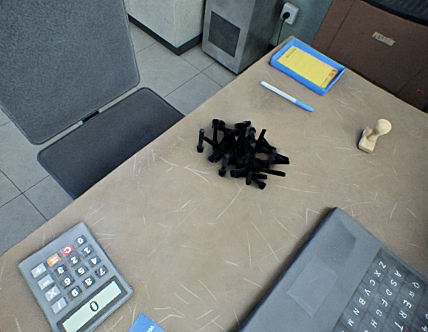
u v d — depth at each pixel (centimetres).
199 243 49.0
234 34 161.7
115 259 46.1
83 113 92.0
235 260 48.2
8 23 63.0
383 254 49.7
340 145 64.3
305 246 49.0
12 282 43.0
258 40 172.3
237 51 168.2
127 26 86.4
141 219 50.0
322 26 130.5
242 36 158.8
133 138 93.9
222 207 52.9
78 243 45.0
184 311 43.4
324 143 64.0
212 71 182.3
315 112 68.8
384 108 72.4
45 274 42.6
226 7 153.8
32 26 66.1
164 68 178.4
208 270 46.9
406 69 119.0
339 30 126.6
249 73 73.3
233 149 56.4
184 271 46.4
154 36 189.7
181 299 44.2
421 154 65.7
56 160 86.7
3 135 140.3
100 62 85.4
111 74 91.0
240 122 64.3
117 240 47.6
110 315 42.0
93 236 46.5
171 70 178.3
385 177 61.1
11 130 142.2
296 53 78.7
